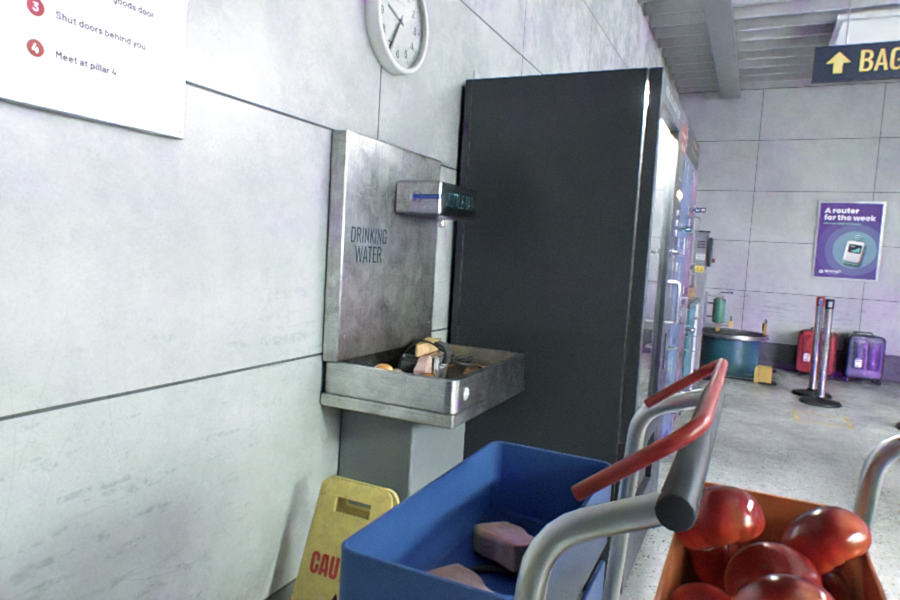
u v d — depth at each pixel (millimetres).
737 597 584
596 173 2174
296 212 1597
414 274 2070
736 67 6535
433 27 2156
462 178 2388
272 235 1525
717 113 7860
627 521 490
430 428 1835
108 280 1149
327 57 1658
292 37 1532
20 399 1028
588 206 2190
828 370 7060
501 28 2689
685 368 4728
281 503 1640
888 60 4682
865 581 689
